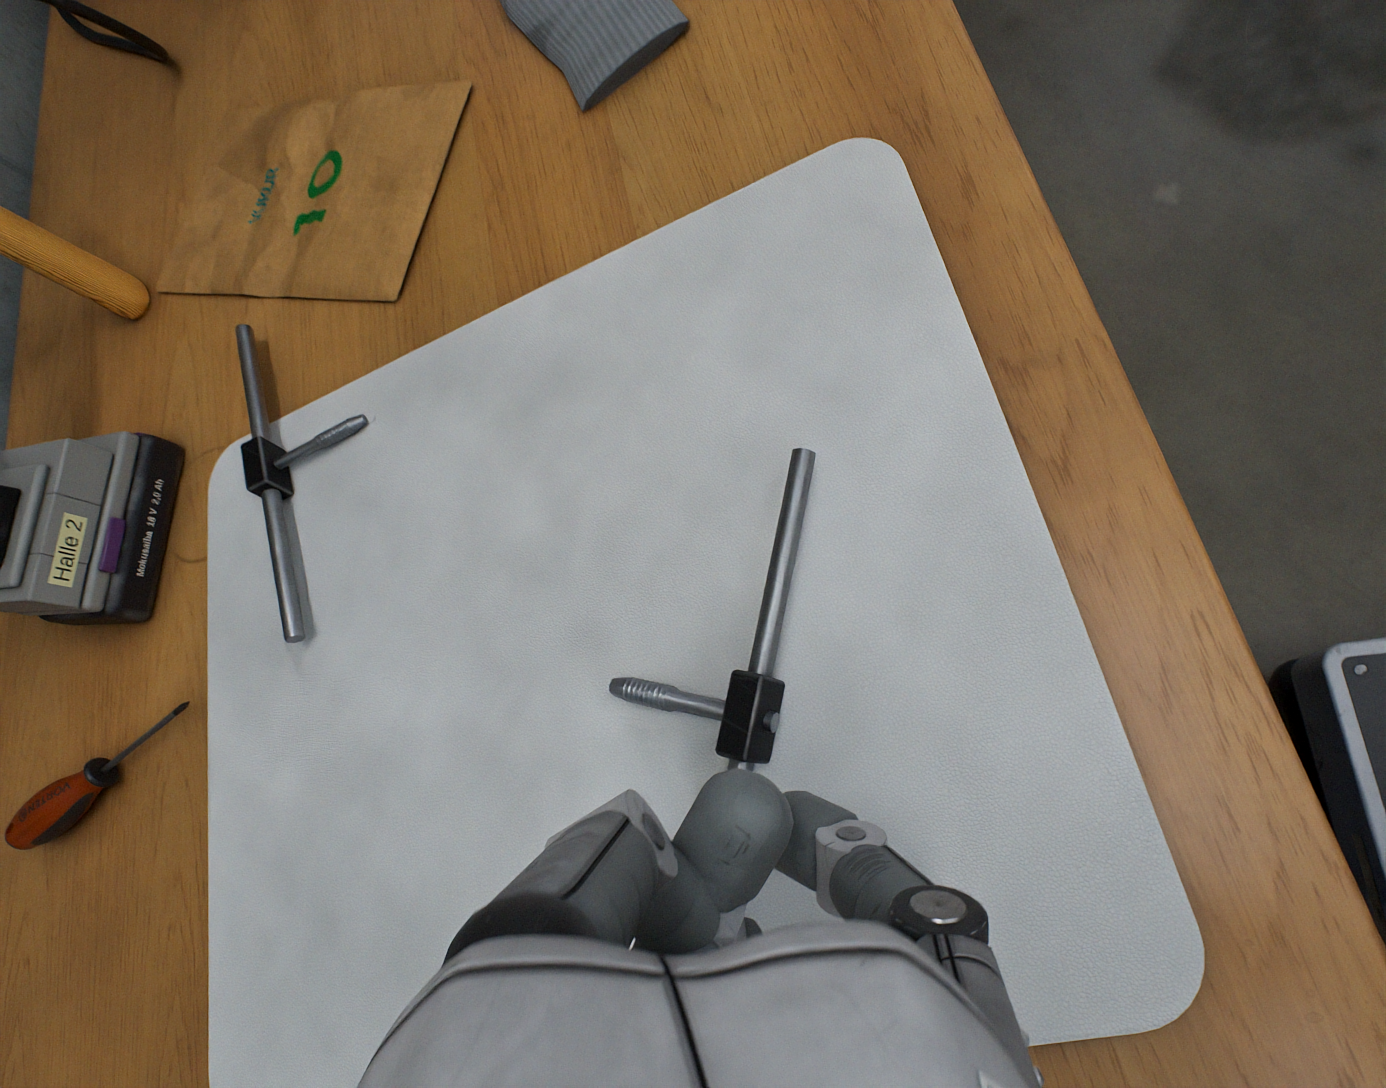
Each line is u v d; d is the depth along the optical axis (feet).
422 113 1.545
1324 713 2.464
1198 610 0.854
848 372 1.070
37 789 1.562
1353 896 0.748
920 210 1.085
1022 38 4.233
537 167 1.420
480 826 1.128
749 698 0.934
